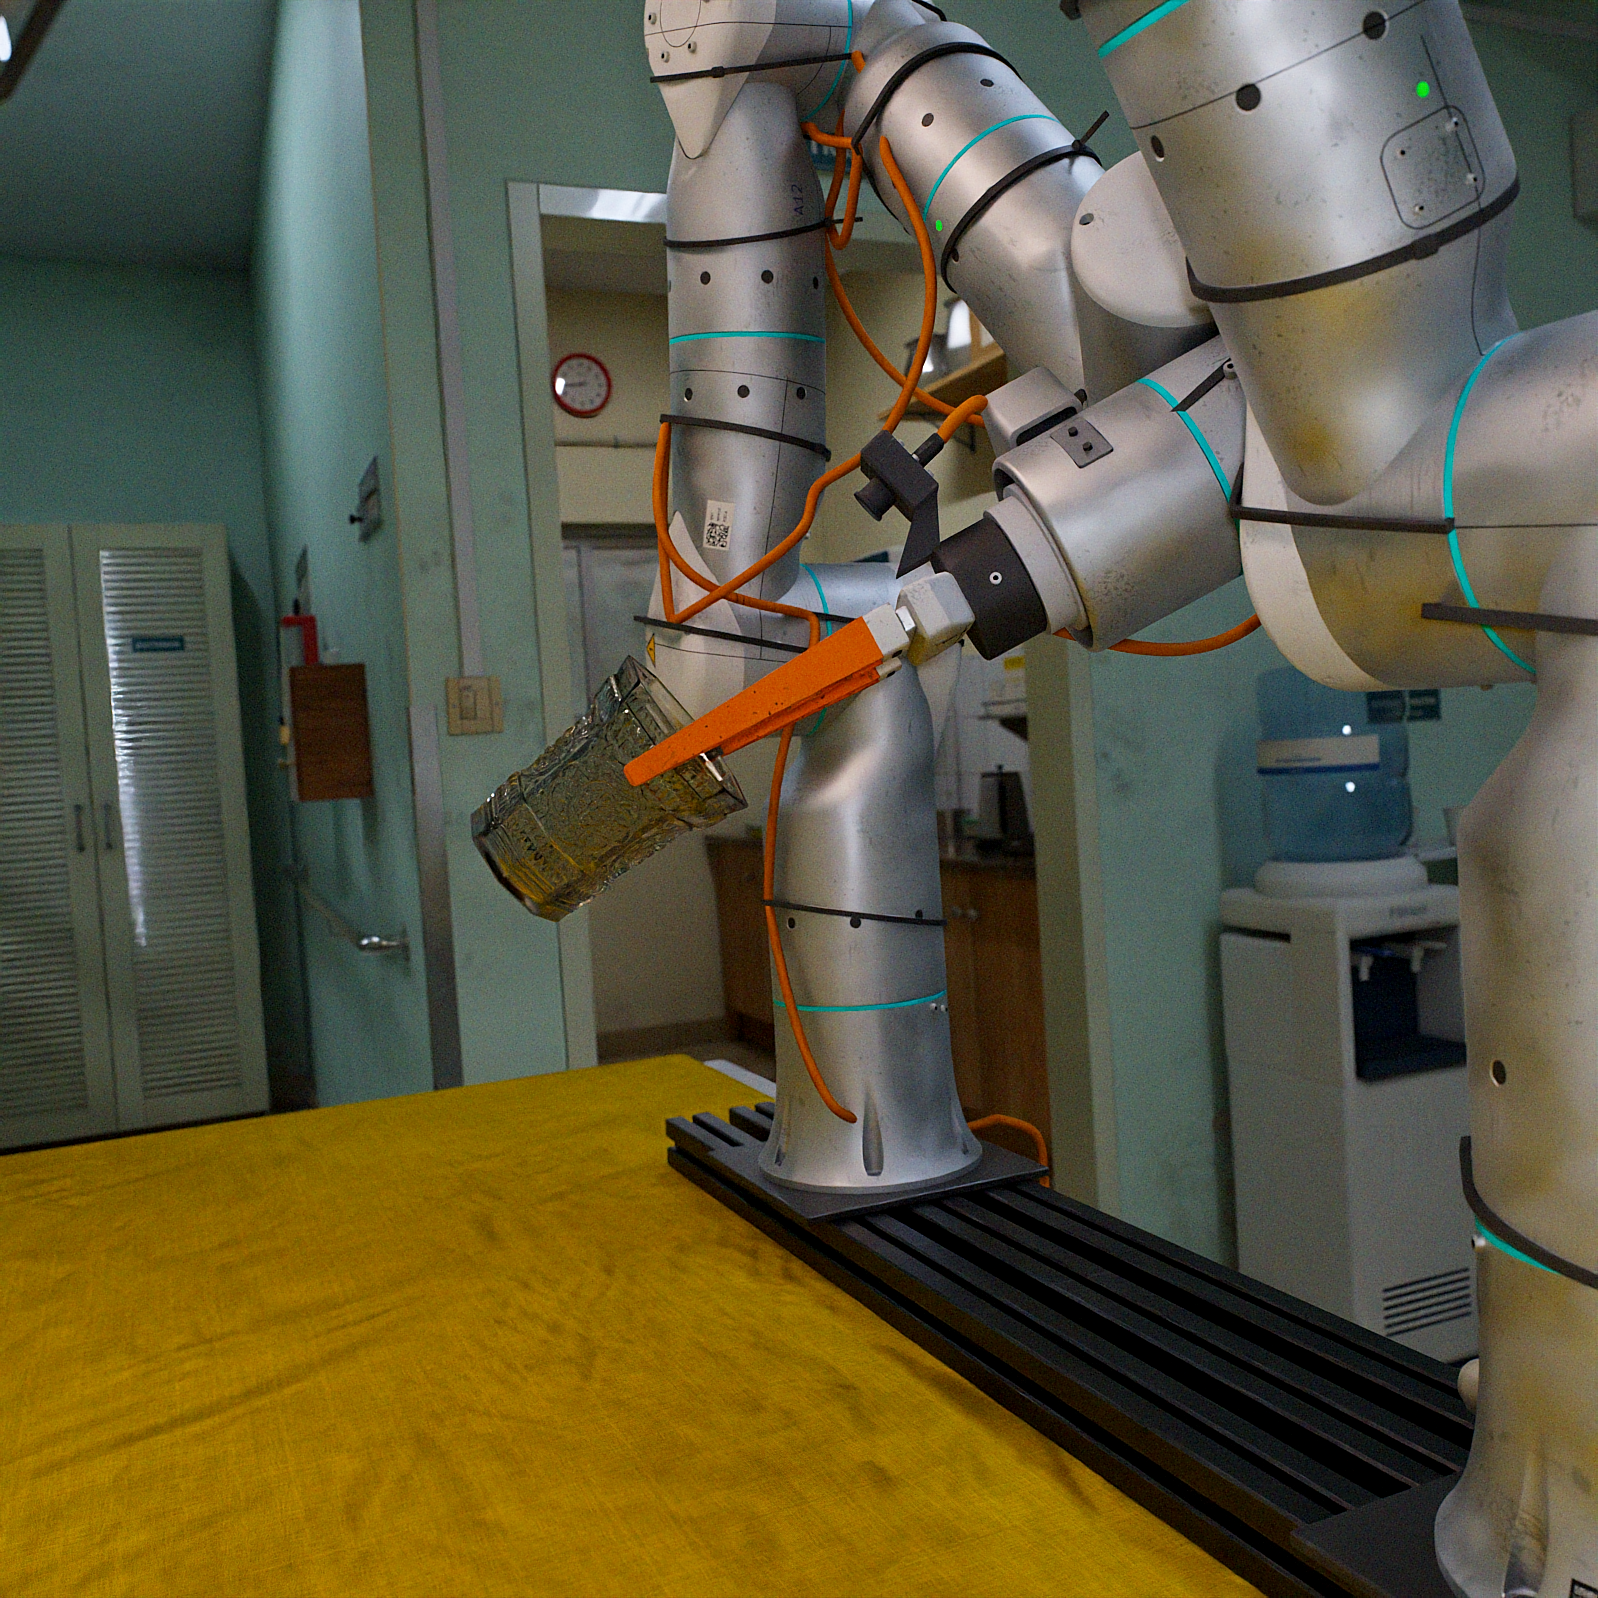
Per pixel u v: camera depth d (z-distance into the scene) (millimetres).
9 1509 712
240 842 4916
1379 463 498
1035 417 645
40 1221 1187
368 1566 640
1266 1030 2712
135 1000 4798
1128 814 2814
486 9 2337
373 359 2401
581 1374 826
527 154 2364
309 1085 5282
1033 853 3898
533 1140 1343
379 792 2758
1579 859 445
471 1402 799
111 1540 676
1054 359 801
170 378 5243
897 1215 973
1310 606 536
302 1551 656
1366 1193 2546
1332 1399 652
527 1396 802
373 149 2273
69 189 4526
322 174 2889
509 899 2363
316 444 3403
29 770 4685
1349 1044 2534
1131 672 2814
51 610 4695
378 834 2822
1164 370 634
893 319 5457
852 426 5848
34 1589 639
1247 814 2922
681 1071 1593
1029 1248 870
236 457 5328
